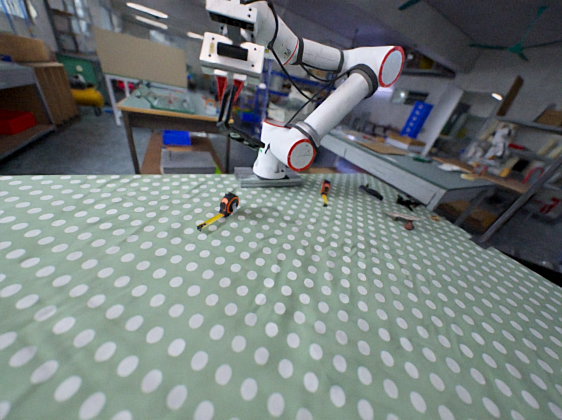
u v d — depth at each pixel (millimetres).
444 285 535
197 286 389
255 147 429
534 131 4305
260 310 374
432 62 5814
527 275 659
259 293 403
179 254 445
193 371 279
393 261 578
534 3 2955
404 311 438
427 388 320
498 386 344
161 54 3133
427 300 478
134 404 241
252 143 406
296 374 301
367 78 628
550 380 371
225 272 429
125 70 3056
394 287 492
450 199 1520
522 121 3879
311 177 1023
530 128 4352
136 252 426
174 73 3331
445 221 897
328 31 6207
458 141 9075
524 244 2706
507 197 4226
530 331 461
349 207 819
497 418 304
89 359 267
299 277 459
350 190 980
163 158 1597
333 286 457
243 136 378
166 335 309
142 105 1655
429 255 642
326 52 660
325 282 462
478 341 411
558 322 504
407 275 539
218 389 268
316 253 540
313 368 312
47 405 227
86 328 295
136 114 1570
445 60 4616
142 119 1636
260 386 280
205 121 1822
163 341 302
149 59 3105
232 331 333
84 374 254
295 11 5473
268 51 502
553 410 329
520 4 3051
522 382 358
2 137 2015
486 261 681
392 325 403
